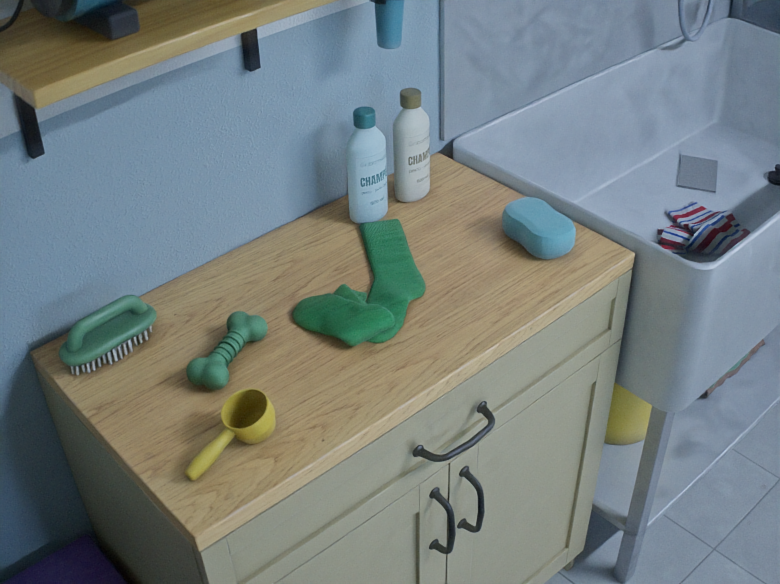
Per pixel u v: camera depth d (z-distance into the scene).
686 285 1.494
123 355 1.371
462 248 1.556
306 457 1.206
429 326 1.403
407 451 1.350
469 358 1.345
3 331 1.340
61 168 1.289
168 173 1.421
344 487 1.284
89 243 1.379
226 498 1.154
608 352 1.632
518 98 1.893
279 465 1.196
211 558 1.145
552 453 1.684
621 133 2.196
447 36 1.674
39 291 1.354
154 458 1.209
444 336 1.384
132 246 1.436
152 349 1.380
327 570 1.339
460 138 1.808
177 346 1.384
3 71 0.985
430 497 1.435
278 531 1.228
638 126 2.236
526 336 1.413
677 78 2.264
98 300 1.437
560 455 1.711
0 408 1.395
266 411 1.196
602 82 2.048
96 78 0.977
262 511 1.172
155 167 1.399
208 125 1.430
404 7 1.588
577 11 1.894
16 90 0.973
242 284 1.498
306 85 1.525
